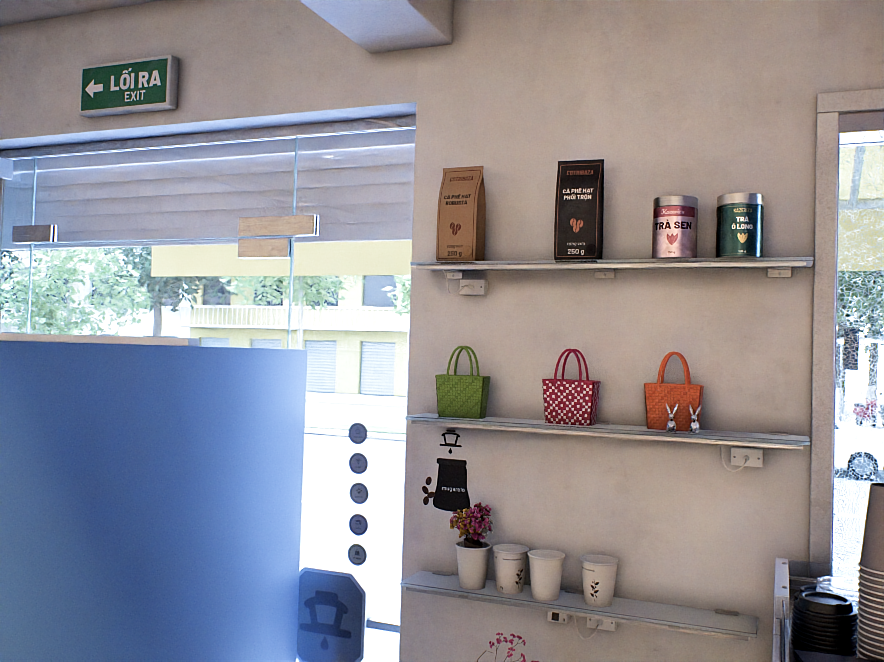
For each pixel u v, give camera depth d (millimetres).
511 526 1892
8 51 2538
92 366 1423
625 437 1689
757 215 1629
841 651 1261
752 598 1698
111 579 1475
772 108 1720
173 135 2415
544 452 1870
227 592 1800
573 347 1855
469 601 1922
